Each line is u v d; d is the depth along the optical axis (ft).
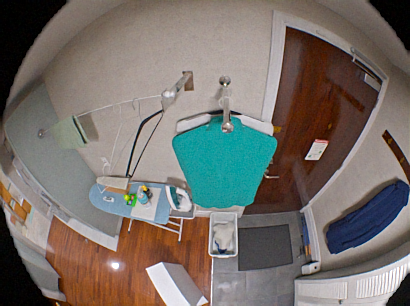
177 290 2.398
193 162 2.217
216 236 5.246
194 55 1.700
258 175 2.422
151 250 4.969
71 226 4.785
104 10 0.624
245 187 2.648
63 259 3.027
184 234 5.599
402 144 1.042
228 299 3.642
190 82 2.028
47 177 1.805
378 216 1.550
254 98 2.233
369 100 1.690
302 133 2.712
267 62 1.730
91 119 2.404
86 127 2.558
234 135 1.828
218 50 1.643
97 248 4.448
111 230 4.750
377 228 1.435
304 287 2.905
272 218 6.006
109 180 3.561
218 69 1.881
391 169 1.472
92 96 1.973
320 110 2.234
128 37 1.287
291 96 2.127
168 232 5.618
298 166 3.531
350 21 0.581
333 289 1.613
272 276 4.191
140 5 0.872
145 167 3.709
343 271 1.967
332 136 2.672
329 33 1.017
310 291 2.495
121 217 5.869
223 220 5.968
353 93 1.740
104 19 0.827
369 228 1.733
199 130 1.802
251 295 3.702
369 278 0.729
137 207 3.408
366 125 2.203
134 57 1.595
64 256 3.214
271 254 4.862
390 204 1.235
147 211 3.353
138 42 1.405
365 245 1.857
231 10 1.123
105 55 1.410
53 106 1.779
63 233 4.239
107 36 1.134
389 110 1.332
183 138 1.878
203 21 1.274
